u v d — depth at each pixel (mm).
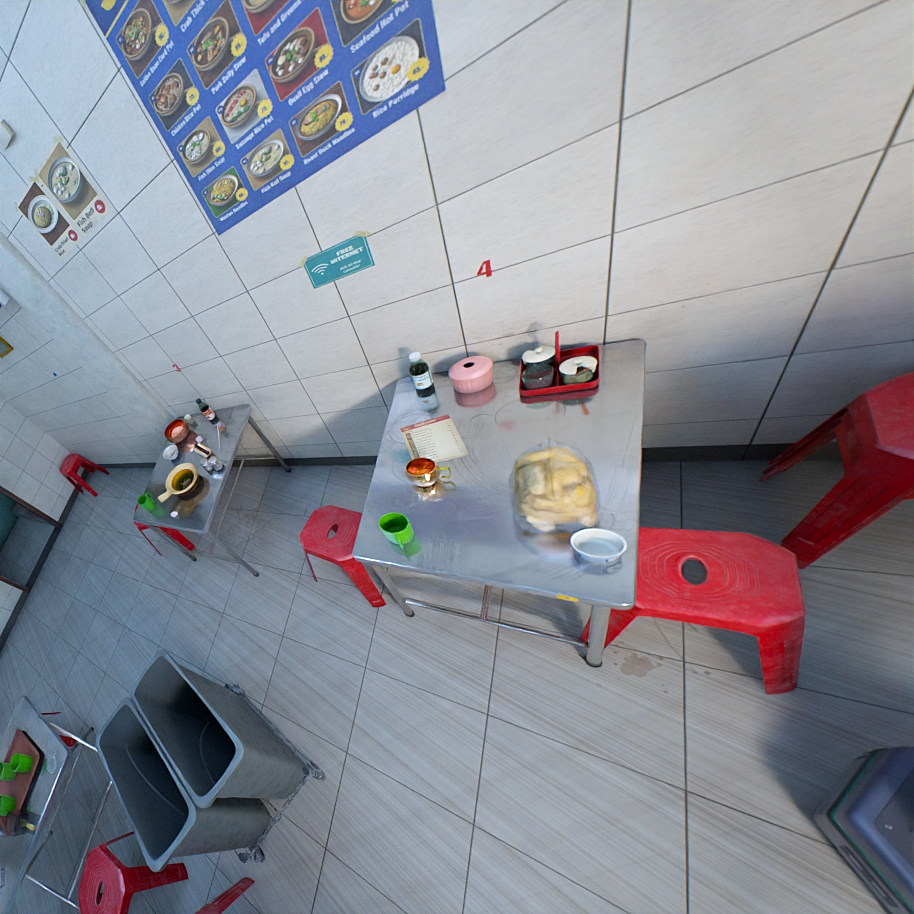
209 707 1346
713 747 1067
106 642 3009
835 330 926
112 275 1818
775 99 707
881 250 798
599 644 1133
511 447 1190
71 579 3818
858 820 805
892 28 613
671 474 1370
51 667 3344
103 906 1636
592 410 1096
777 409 1112
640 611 1042
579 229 973
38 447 4285
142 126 1214
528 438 1171
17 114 1358
